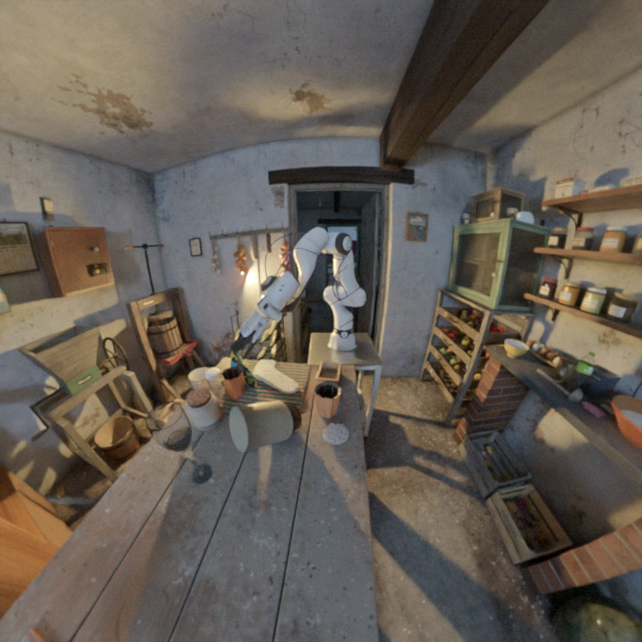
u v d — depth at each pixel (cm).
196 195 154.6
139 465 35.7
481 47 24.8
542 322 86.1
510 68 39.0
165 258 181.6
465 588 41.2
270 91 73.8
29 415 60.9
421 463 108.5
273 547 24.5
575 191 46.7
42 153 55.2
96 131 65.9
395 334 186.8
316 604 16.3
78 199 85.5
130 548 19.2
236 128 105.4
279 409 46.9
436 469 102.0
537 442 77.5
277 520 29.5
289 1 29.3
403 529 71.9
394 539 67.9
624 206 33.5
